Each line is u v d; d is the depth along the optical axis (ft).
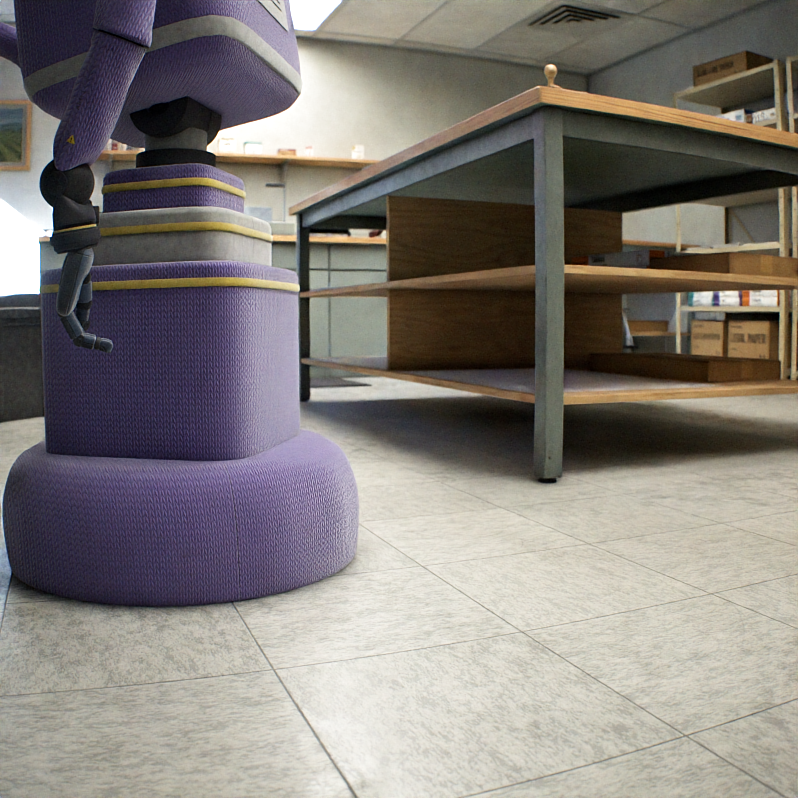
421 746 2.319
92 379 3.802
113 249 3.854
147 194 3.927
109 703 2.542
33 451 3.978
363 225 12.754
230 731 2.395
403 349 9.478
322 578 3.926
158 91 3.770
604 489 5.985
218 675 2.808
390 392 14.191
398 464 7.130
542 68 21.054
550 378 6.157
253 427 3.889
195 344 3.692
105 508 3.466
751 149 6.771
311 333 17.326
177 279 3.666
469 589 3.779
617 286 8.315
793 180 7.666
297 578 3.778
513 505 5.514
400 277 9.384
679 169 8.309
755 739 2.241
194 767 2.169
